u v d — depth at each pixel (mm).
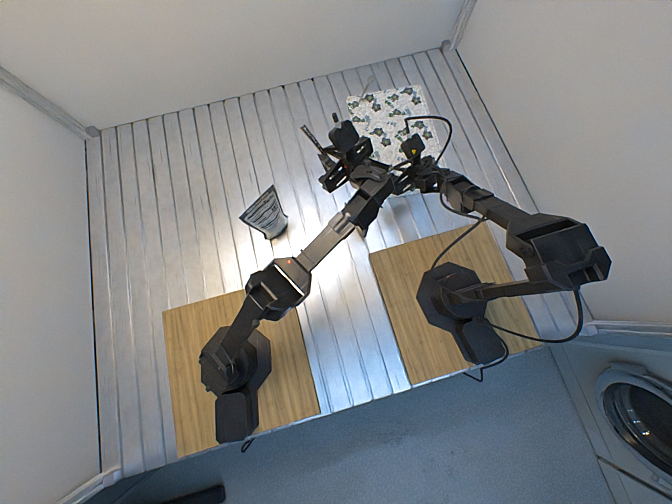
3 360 576
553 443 1396
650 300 626
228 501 1359
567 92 681
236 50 845
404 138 940
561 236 373
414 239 851
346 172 589
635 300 658
